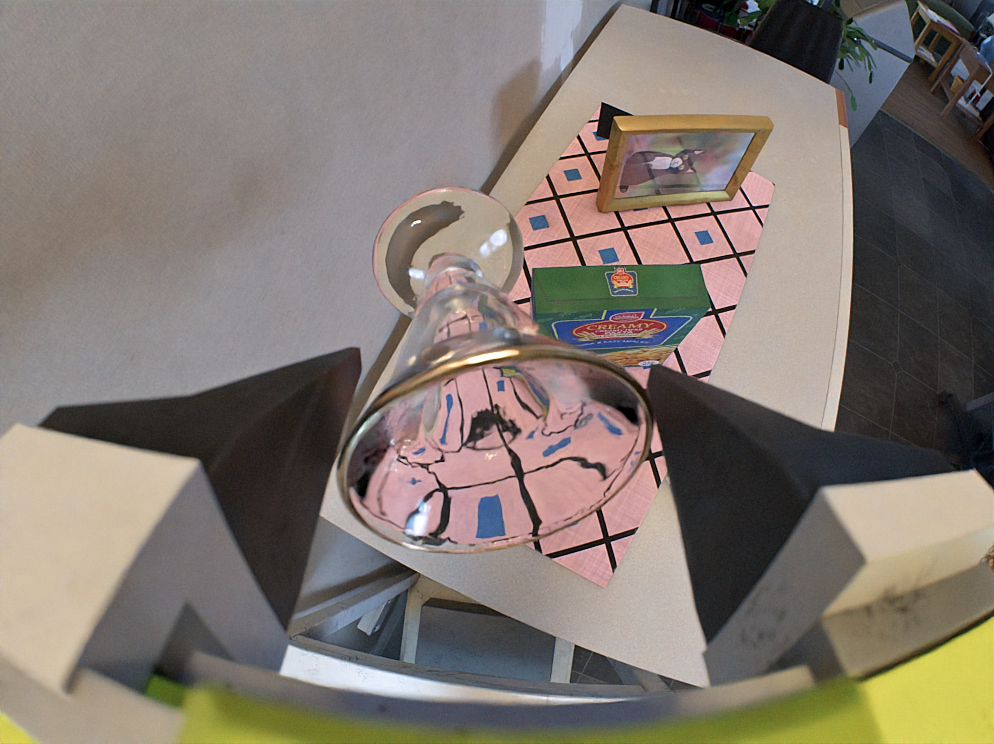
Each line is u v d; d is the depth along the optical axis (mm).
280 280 262
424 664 789
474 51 345
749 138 392
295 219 251
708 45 616
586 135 528
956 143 1719
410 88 293
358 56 227
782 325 435
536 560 373
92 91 100
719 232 473
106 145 118
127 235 146
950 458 1034
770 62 605
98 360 153
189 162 161
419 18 255
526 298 452
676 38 621
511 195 502
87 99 100
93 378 152
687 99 559
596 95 562
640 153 407
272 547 56
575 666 1041
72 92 92
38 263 109
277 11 157
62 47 78
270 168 212
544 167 515
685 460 79
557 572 368
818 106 565
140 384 182
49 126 90
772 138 533
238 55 154
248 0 139
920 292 1365
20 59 66
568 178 504
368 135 278
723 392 81
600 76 578
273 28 162
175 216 168
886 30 998
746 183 498
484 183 516
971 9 2285
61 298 124
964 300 1346
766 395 411
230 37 144
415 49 272
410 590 949
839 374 414
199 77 142
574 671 1037
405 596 1124
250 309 246
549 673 774
